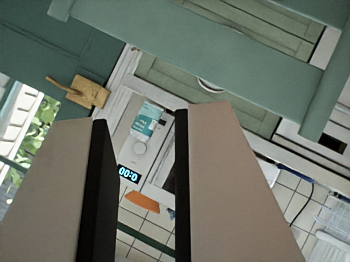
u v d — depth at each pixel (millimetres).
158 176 2738
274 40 2540
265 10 2548
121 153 2757
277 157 2490
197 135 121
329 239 3019
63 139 125
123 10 1087
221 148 118
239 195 109
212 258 101
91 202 113
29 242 108
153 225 3145
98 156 121
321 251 3054
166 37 1083
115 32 1087
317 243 3051
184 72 2577
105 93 3142
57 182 117
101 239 113
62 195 114
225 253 101
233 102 2554
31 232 109
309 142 2505
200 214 107
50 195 115
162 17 1084
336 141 2495
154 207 2869
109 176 125
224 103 126
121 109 3166
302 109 1034
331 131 2499
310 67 1038
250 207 107
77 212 111
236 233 104
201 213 108
